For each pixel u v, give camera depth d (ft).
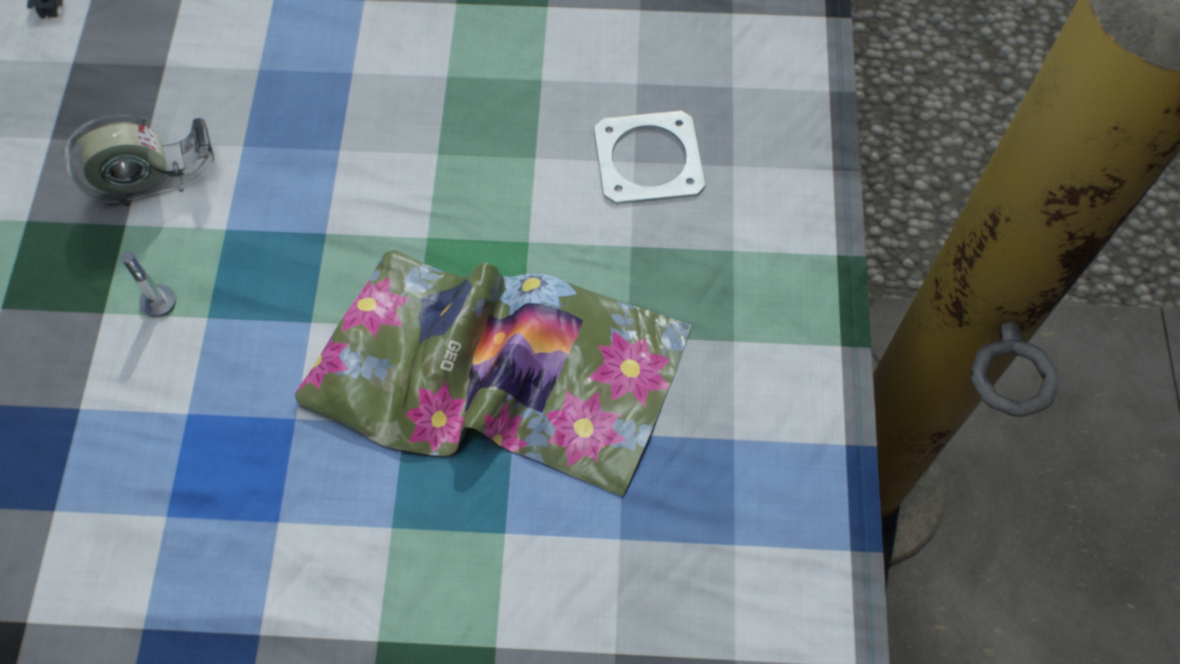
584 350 2.594
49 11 3.064
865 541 2.471
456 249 2.778
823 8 3.074
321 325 2.696
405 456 2.560
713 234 2.789
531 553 2.467
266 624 2.409
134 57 3.026
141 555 2.472
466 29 3.055
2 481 2.544
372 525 2.495
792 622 2.401
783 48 3.020
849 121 2.922
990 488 5.294
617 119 2.914
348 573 2.452
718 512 2.500
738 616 2.407
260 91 2.977
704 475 2.536
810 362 2.646
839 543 2.470
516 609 2.417
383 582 2.443
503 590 2.434
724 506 2.506
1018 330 3.409
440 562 2.460
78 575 2.456
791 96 2.956
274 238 2.795
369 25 3.064
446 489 2.528
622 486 2.511
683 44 3.028
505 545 2.474
